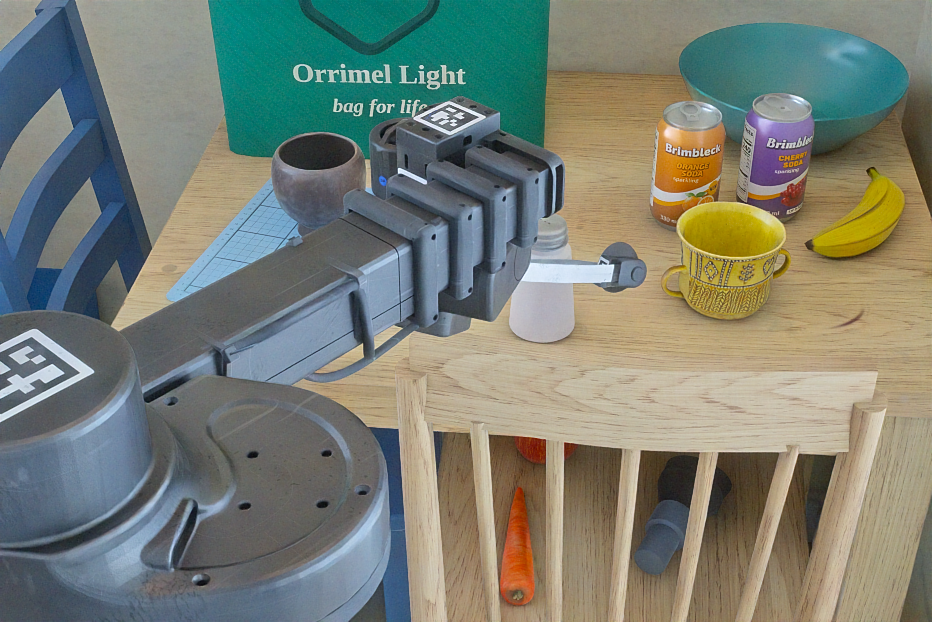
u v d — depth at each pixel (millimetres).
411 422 1066
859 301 1238
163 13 1662
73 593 486
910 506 1230
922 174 1532
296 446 561
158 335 618
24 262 1361
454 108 786
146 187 1807
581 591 1336
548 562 1180
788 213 1335
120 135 1765
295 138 1309
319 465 552
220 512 529
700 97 1422
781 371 994
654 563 1336
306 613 513
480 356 1020
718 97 1527
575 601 1325
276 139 1447
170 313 632
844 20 1582
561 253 1147
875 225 1287
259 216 1357
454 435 1527
